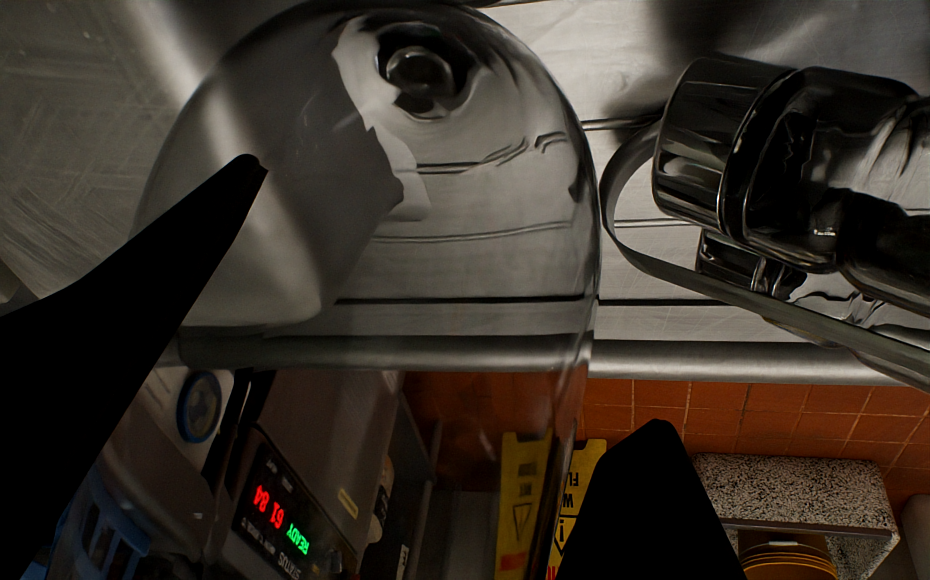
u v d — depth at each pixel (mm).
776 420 1994
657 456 87
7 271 431
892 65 247
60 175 216
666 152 212
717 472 2146
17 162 215
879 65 248
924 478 2113
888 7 232
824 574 2145
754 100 195
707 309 360
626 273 355
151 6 166
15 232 244
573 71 269
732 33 247
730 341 378
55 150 208
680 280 252
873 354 215
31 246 249
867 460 2078
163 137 196
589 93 276
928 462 2039
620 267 352
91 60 179
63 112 195
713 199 206
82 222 233
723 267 261
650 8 245
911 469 2085
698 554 75
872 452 2046
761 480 2101
